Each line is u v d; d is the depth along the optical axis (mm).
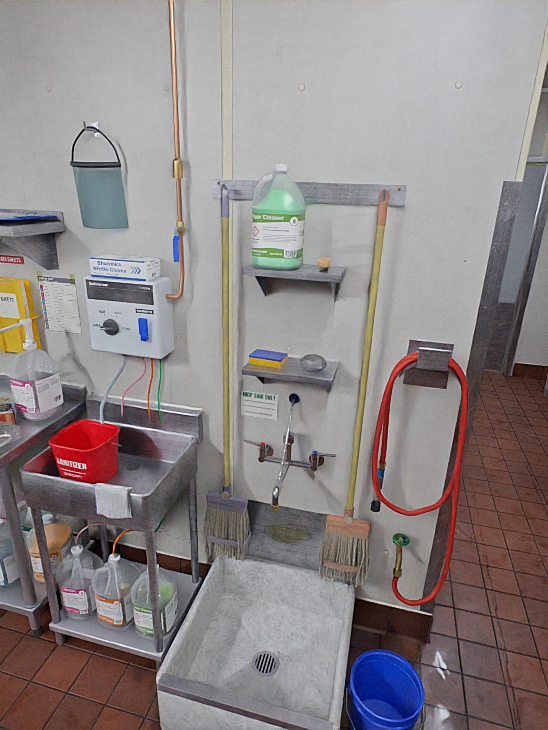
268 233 1359
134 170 1563
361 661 1626
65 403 1913
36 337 1888
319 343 1610
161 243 1629
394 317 1513
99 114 1527
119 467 1842
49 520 1905
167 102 1460
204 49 1381
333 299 1518
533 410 4055
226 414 1724
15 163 1664
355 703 1512
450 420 1586
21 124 1607
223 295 1564
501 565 2357
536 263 4384
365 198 1406
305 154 1411
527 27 1177
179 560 2141
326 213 1455
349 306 1538
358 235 1453
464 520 2671
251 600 2057
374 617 1964
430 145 1320
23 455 2169
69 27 1456
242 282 1603
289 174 1443
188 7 1353
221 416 1816
